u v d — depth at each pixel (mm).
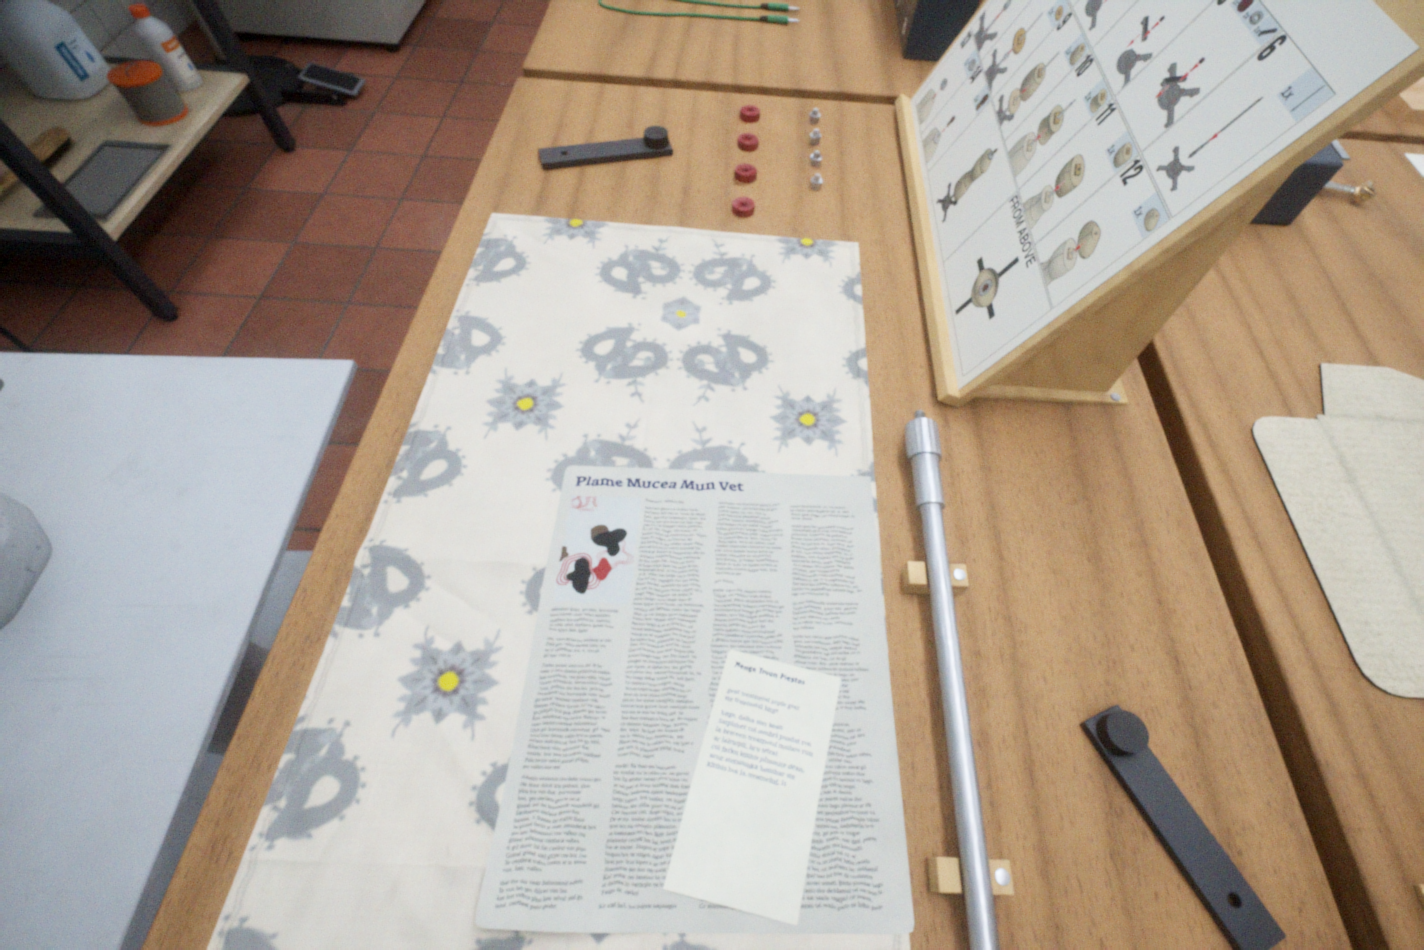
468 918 342
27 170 1268
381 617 423
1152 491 510
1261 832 386
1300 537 492
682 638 426
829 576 454
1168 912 362
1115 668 434
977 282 552
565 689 405
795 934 346
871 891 358
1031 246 506
